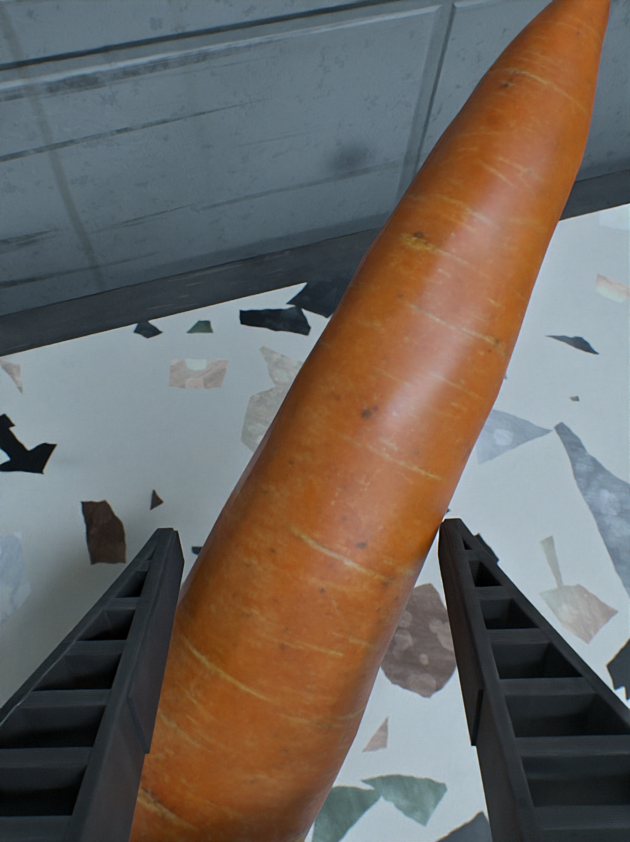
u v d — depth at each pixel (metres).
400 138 0.372
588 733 0.130
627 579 0.315
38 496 0.319
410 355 0.153
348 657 0.155
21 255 0.359
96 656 0.138
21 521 0.314
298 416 0.158
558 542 0.321
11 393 0.341
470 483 0.332
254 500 0.159
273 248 0.419
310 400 0.157
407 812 0.272
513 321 0.160
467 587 0.148
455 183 0.154
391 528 0.154
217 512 0.320
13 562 0.306
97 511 0.318
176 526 0.316
